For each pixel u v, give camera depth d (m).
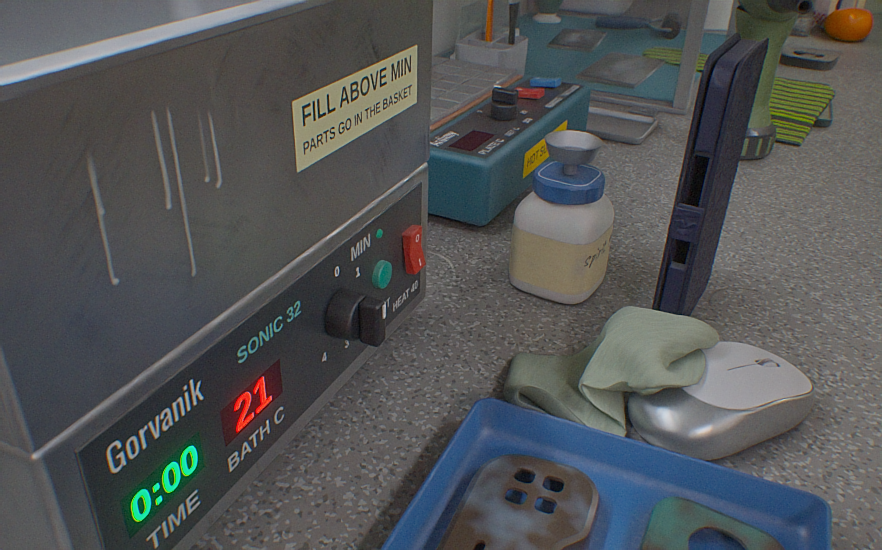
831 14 1.220
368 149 0.365
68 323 0.223
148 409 0.262
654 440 0.382
